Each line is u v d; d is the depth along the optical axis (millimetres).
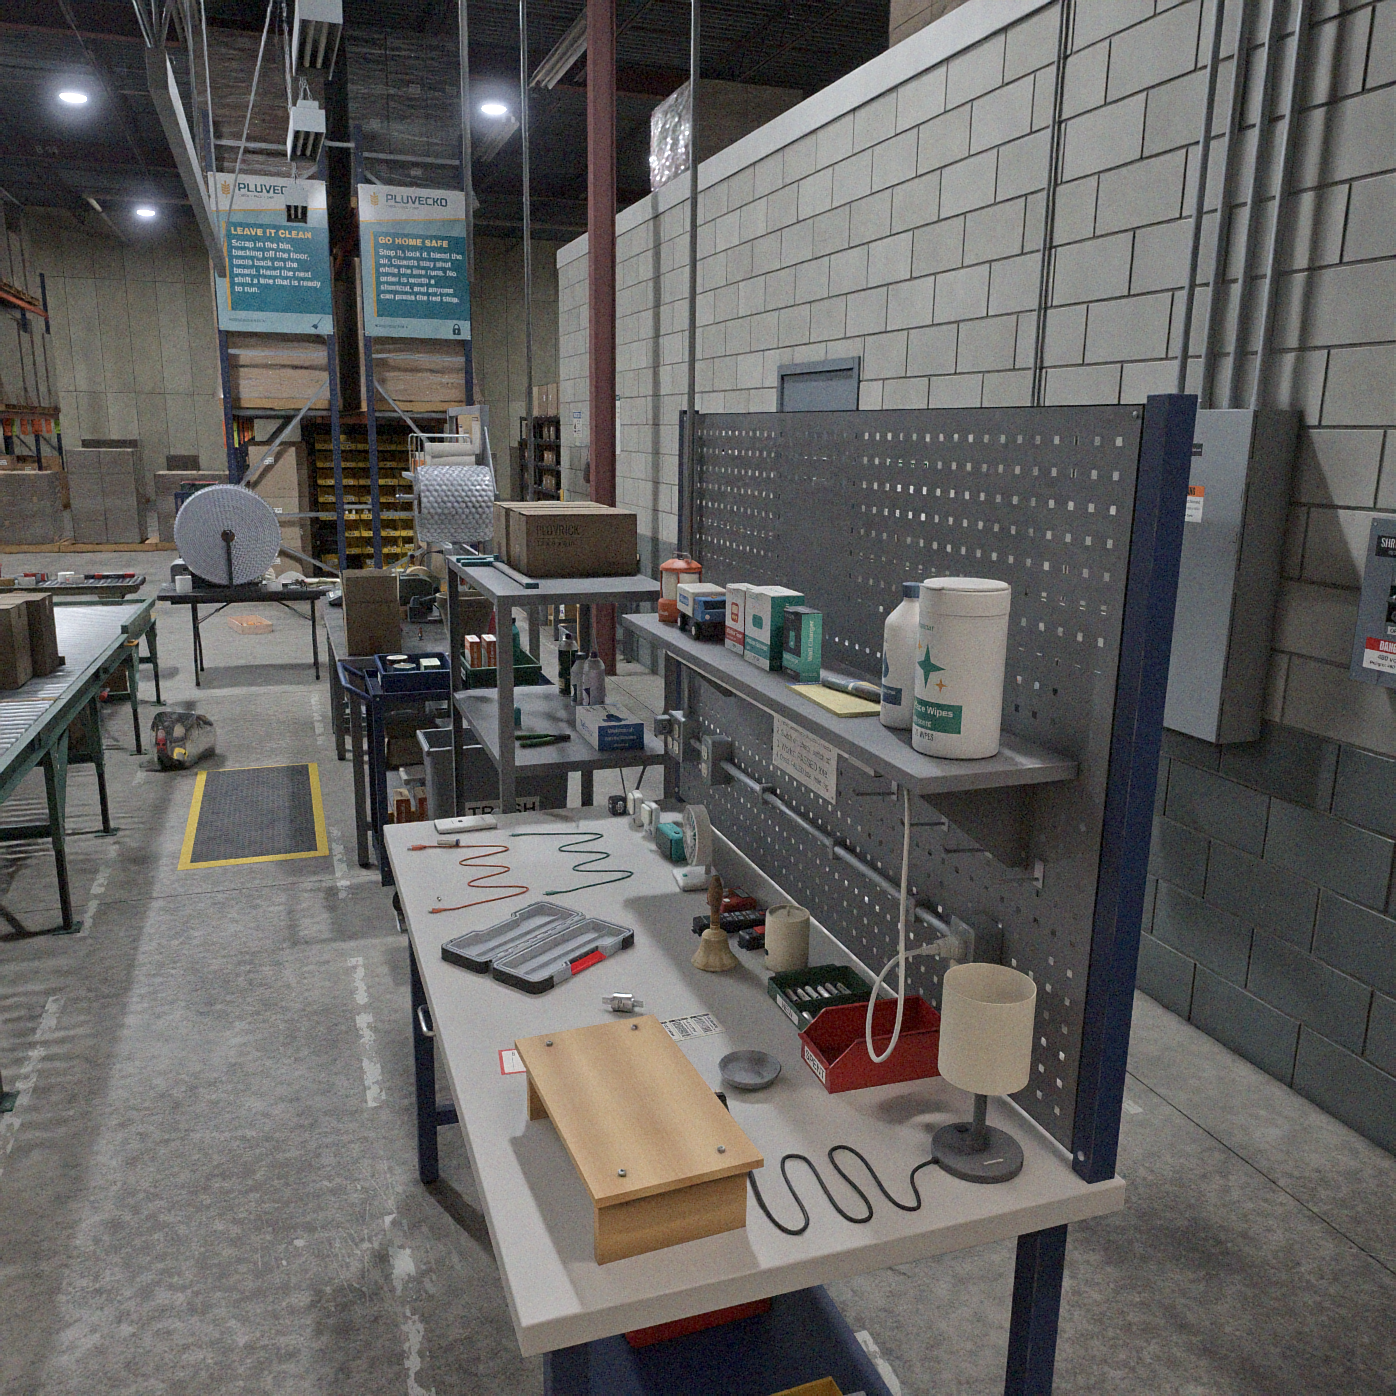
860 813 1979
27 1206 2764
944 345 4803
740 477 2396
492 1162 1481
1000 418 1528
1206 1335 2420
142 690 8084
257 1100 3210
